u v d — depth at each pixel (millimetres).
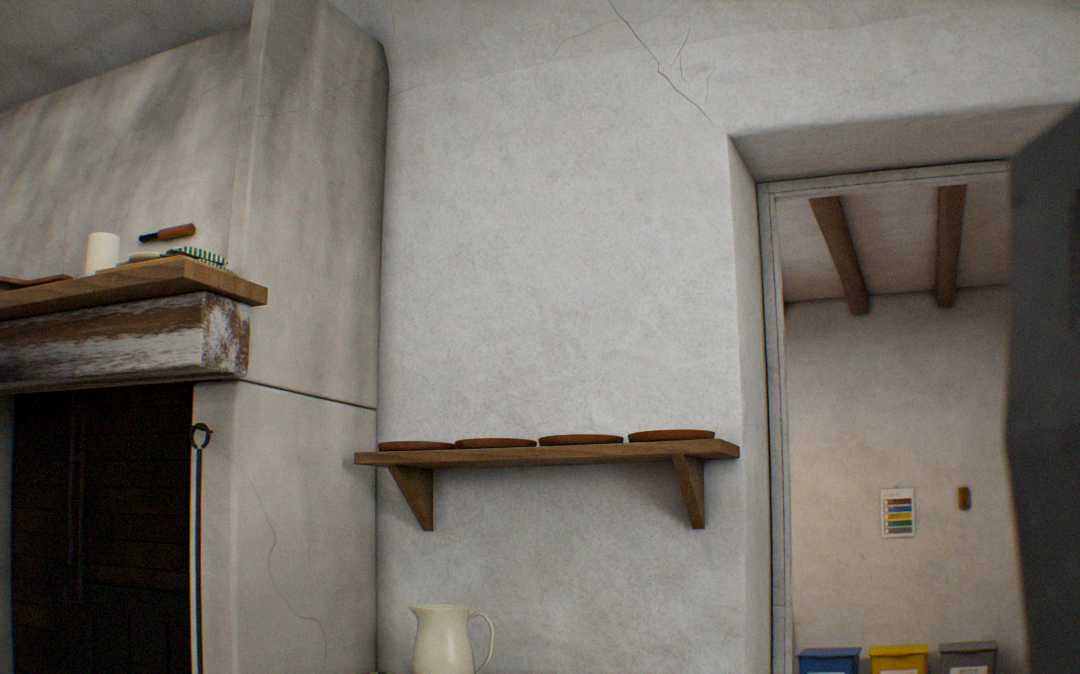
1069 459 251
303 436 1973
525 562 2072
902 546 5637
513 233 2213
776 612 2169
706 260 2038
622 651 1961
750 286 2158
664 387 2025
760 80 2056
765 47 2064
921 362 5782
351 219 2207
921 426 5717
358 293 2216
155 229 2011
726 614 1897
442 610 1852
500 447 1946
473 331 2208
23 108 2551
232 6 2379
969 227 4532
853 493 5808
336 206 2151
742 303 2036
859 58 1981
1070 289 260
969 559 5467
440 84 2358
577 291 2132
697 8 2116
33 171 2353
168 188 2059
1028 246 289
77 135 2336
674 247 2069
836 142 2089
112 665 2398
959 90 1889
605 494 2033
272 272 1914
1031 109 1851
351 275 2193
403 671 2133
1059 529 258
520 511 2096
